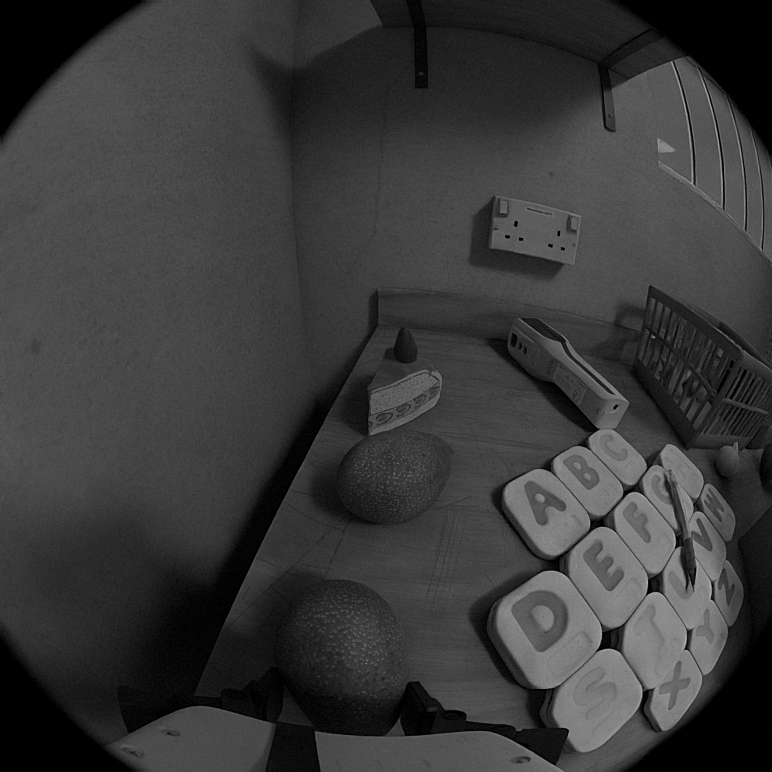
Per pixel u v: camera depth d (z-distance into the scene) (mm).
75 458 133
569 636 100
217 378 329
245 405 399
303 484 232
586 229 332
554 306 426
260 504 459
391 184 374
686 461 192
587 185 288
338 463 253
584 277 379
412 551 184
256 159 289
